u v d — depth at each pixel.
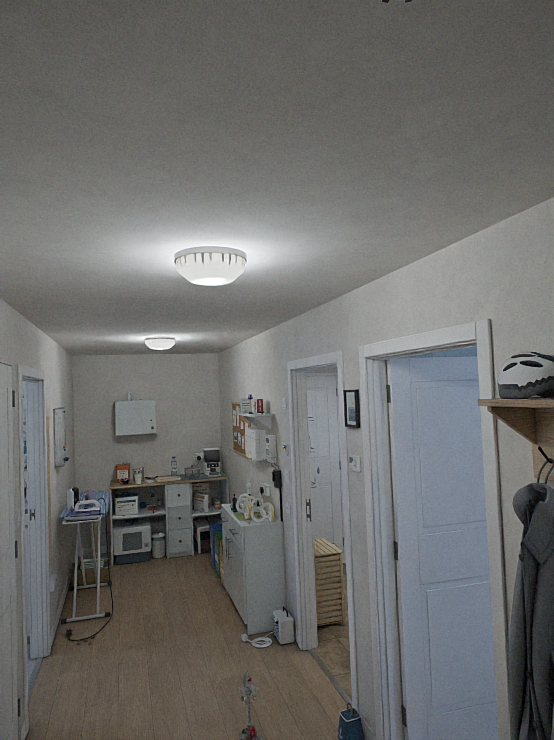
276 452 4.158
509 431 1.640
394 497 2.561
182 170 1.185
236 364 5.551
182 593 4.782
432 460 2.599
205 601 4.577
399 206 1.477
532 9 0.715
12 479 2.732
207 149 1.087
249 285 2.490
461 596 2.601
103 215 1.457
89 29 0.720
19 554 2.839
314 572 3.708
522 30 0.757
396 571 2.576
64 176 1.192
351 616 2.810
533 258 1.527
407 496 2.553
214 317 3.493
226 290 2.590
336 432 5.482
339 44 0.772
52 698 3.181
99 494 5.164
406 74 0.853
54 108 0.912
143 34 0.734
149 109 0.927
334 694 3.109
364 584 2.677
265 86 0.871
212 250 1.799
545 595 1.344
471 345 1.853
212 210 1.451
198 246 1.799
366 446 2.583
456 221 1.634
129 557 5.702
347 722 2.635
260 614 3.947
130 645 3.821
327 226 1.633
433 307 2.022
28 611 3.888
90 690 3.253
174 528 5.847
